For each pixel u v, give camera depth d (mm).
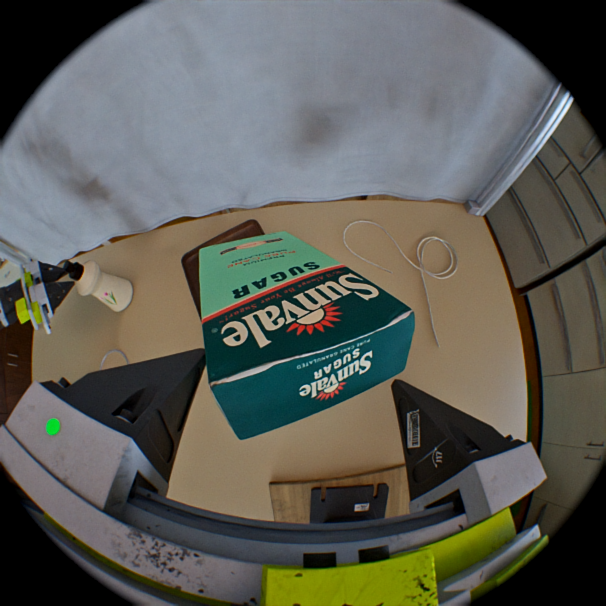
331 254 423
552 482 535
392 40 135
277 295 115
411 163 361
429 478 62
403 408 97
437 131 273
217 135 278
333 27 123
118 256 447
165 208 423
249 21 111
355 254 419
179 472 319
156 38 95
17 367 858
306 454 331
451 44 111
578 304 640
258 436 341
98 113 162
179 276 423
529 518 559
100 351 384
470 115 220
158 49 113
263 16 107
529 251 969
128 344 388
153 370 71
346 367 90
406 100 233
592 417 407
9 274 646
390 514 278
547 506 454
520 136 226
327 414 349
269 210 456
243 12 96
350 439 336
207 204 432
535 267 938
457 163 344
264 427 89
